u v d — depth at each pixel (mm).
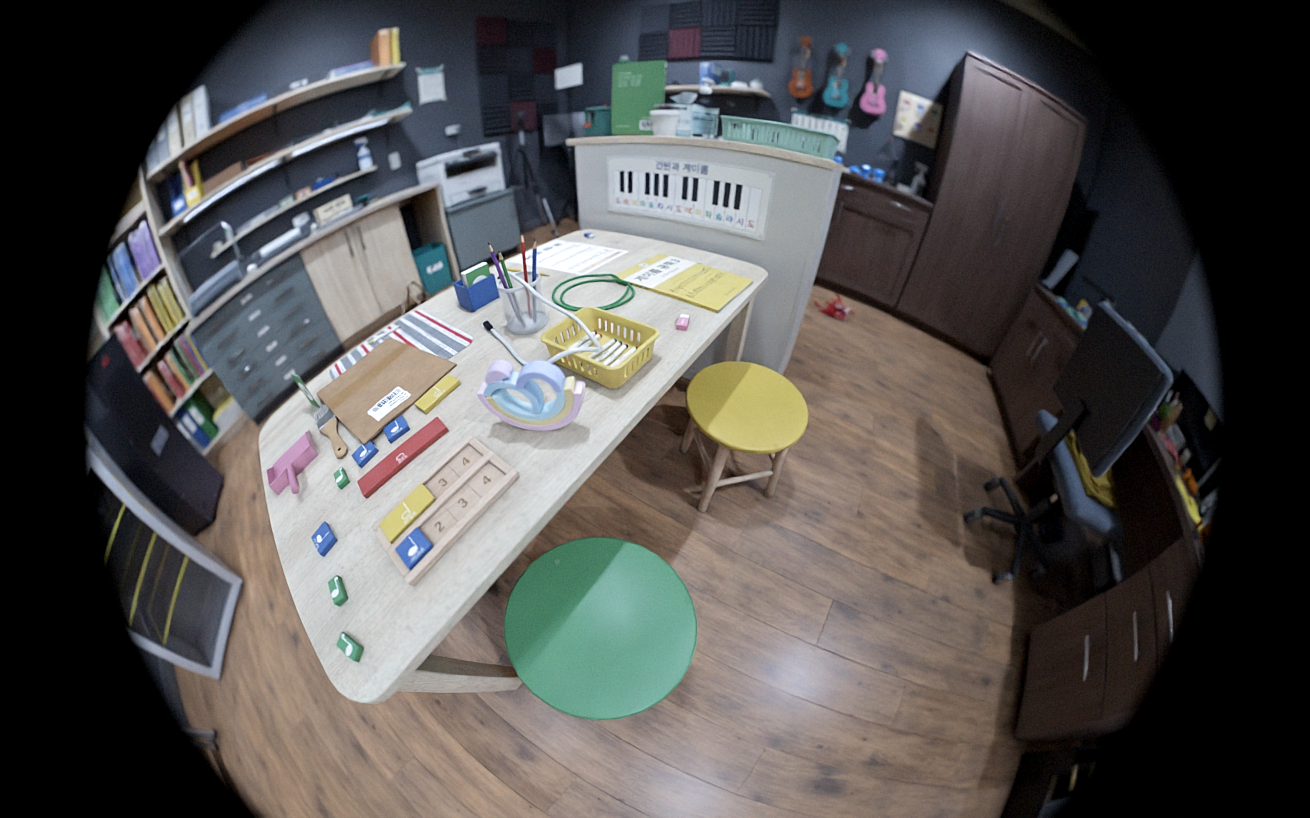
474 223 1956
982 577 709
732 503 974
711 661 659
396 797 273
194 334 540
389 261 1546
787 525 919
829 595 760
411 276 1736
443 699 523
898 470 1048
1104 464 304
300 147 752
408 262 1669
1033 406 958
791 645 674
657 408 1243
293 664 425
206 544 524
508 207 2125
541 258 874
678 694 601
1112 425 285
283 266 940
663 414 1223
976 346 1590
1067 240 907
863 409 1271
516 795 379
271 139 620
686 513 951
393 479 361
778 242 817
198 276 579
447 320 640
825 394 1327
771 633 701
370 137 1237
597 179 970
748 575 817
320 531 280
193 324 511
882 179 1667
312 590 232
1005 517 744
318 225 1146
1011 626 552
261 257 820
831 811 327
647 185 900
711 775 450
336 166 1154
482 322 626
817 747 470
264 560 620
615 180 939
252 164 563
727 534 904
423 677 275
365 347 578
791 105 1647
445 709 505
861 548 851
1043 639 402
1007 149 752
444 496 339
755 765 459
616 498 980
